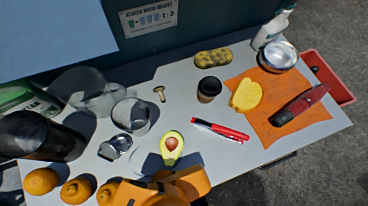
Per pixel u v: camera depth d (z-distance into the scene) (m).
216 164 0.580
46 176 0.476
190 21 0.606
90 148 0.577
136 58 0.676
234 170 0.577
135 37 0.580
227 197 1.405
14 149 0.432
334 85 0.998
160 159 0.576
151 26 0.560
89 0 0.244
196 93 0.657
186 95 0.653
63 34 0.275
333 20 2.058
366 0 2.190
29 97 0.473
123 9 0.476
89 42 0.307
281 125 0.593
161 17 0.543
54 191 0.532
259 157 0.594
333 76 0.986
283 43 0.683
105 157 0.528
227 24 0.695
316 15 2.070
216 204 1.385
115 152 0.532
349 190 1.467
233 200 1.400
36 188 0.462
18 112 0.407
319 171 1.504
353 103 1.726
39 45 0.277
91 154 0.571
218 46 0.729
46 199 0.524
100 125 0.602
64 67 0.582
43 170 0.482
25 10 0.227
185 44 0.710
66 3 0.237
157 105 0.635
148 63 0.688
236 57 0.717
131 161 0.570
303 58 1.085
